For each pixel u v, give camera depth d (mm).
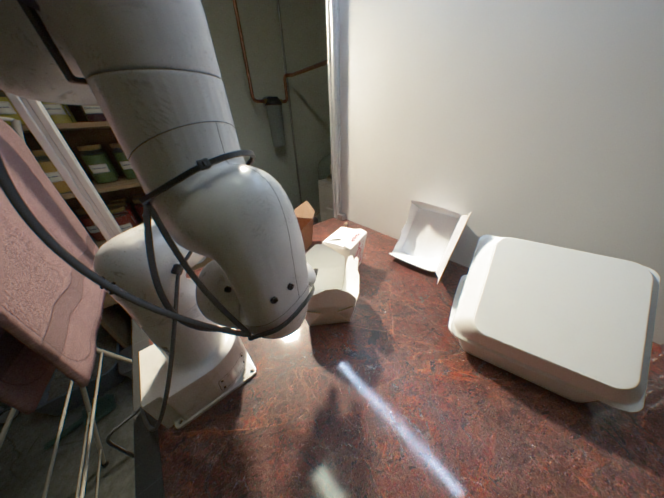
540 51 355
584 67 328
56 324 268
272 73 1483
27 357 264
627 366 249
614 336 263
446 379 344
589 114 341
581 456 256
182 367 299
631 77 300
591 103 336
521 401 311
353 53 617
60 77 132
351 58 628
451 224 578
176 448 282
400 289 532
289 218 162
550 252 323
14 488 827
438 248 601
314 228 865
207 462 269
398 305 487
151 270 145
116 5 96
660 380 323
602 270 291
